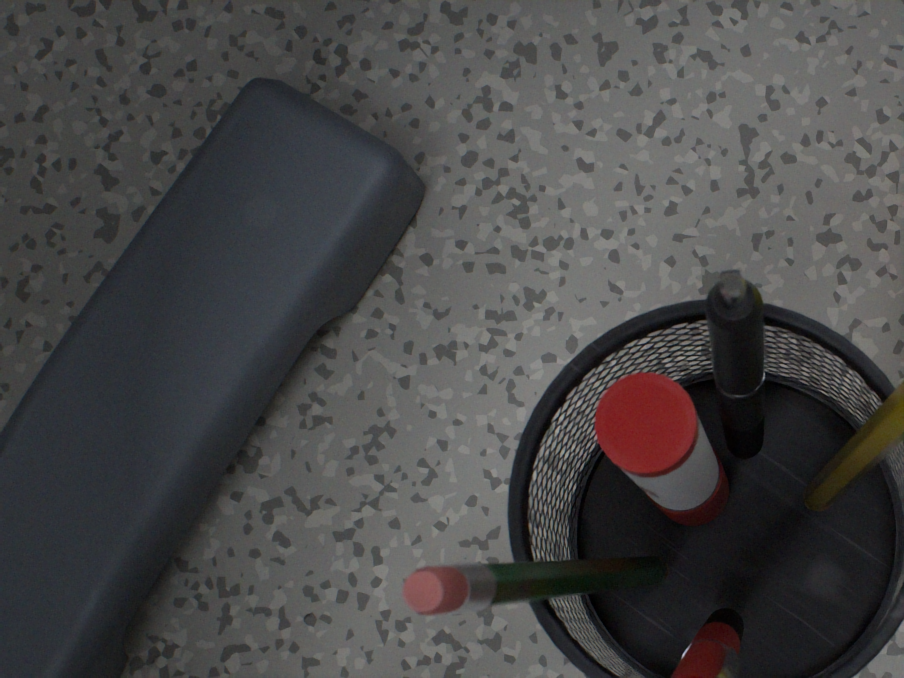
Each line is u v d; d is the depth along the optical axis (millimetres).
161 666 414
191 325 384
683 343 422
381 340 422
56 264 423
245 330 385
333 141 395
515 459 321
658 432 280
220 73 428
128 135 426
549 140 427
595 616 406
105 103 427
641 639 413
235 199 390
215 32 428
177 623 415
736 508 416
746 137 427
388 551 417
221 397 383
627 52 429
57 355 383
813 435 418
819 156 427
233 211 390
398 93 428
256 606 416
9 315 421
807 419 418
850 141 428
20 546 380
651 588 414
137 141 426
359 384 421
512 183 426
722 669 291
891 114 428
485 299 423
